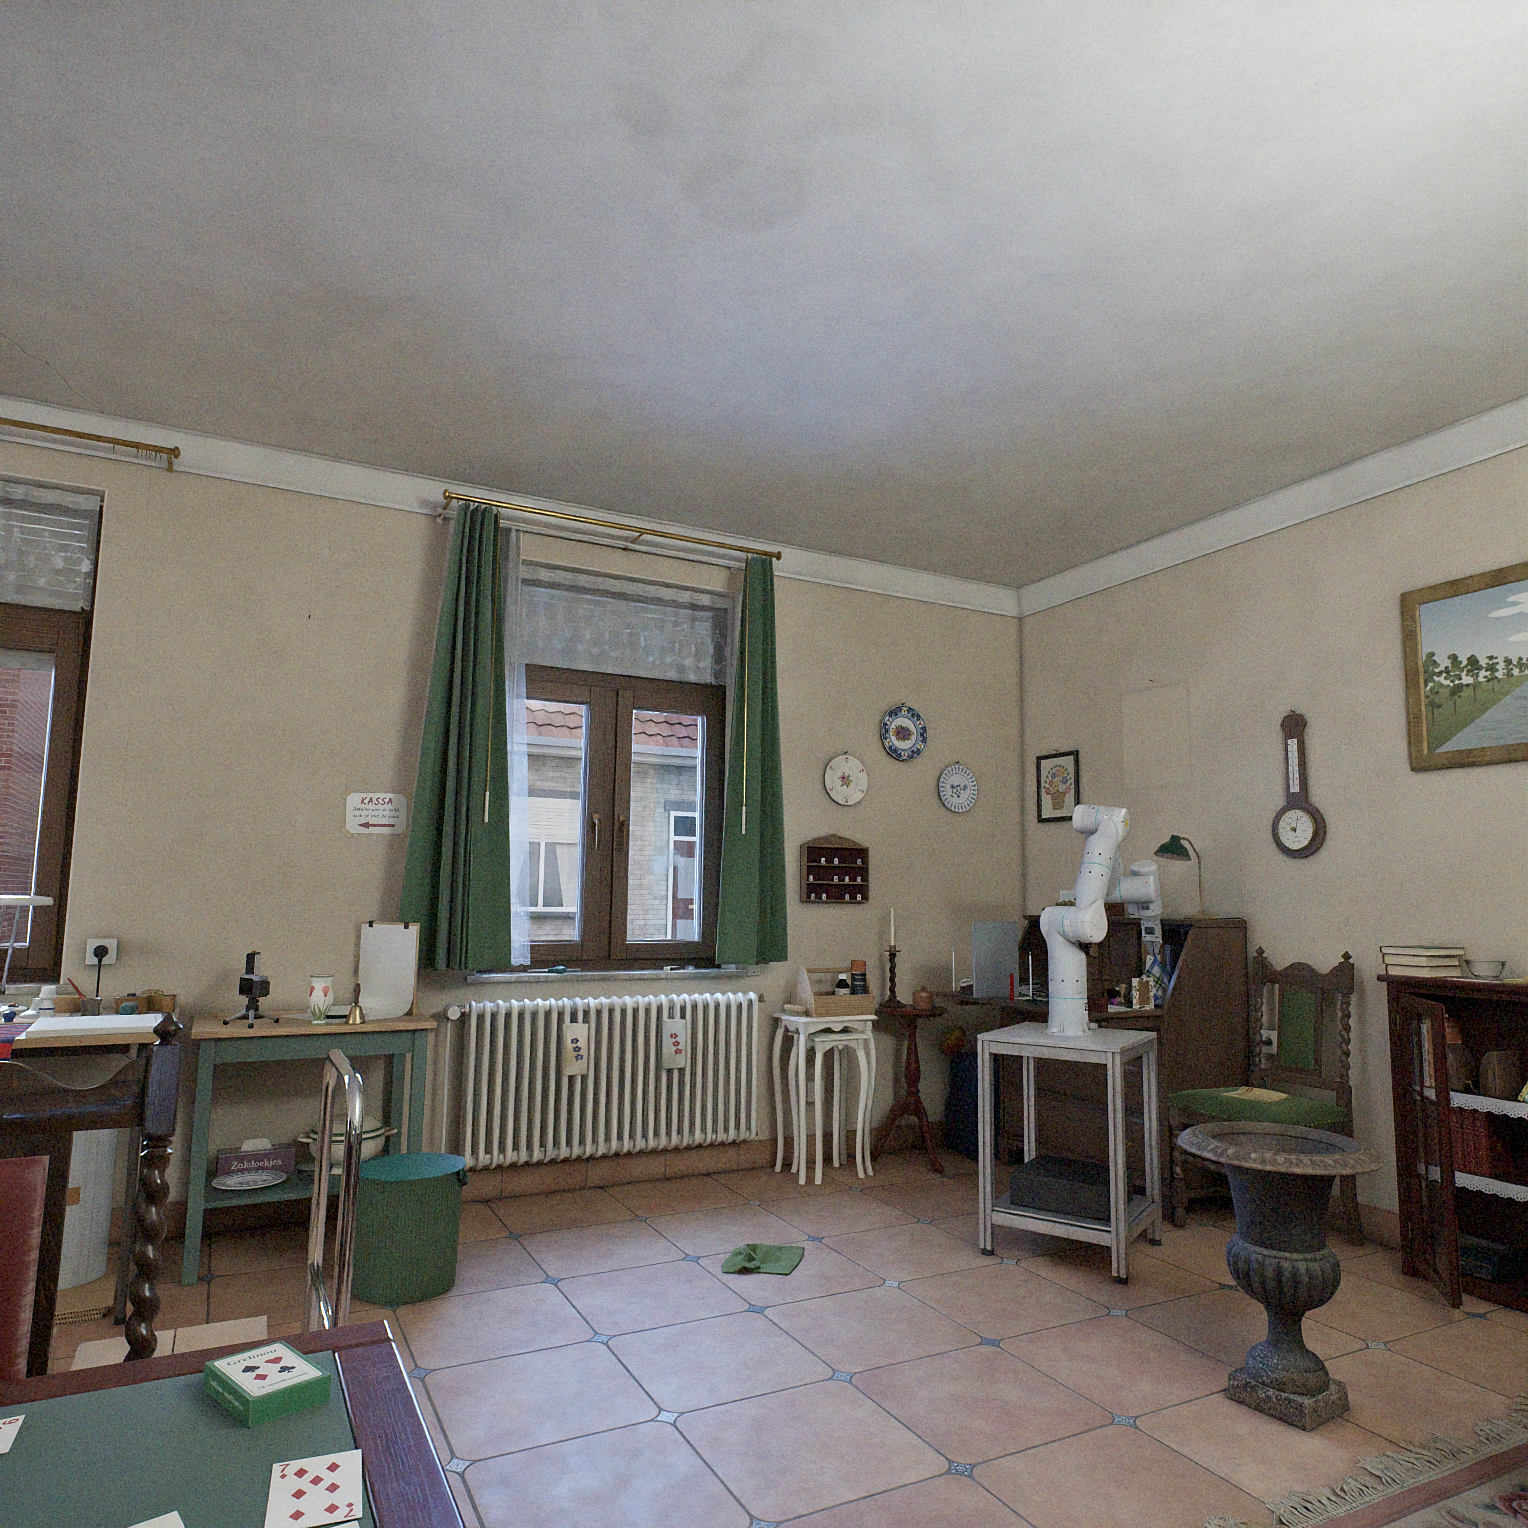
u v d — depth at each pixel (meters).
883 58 1.947
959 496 4.053
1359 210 2.354
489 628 3.839
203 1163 3.037
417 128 2.142
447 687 3.760
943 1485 2.022
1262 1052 3.961
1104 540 4.522
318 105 2.083
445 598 3.775
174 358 3.084
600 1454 2.117
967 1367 2.535
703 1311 2.855
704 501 4.141
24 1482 0.707
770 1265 3.206
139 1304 1.225
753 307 2.775
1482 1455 2.153
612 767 4.398
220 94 2.058
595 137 2.160
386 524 3.936
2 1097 1.214
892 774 4.897
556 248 2.533
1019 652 5.335
